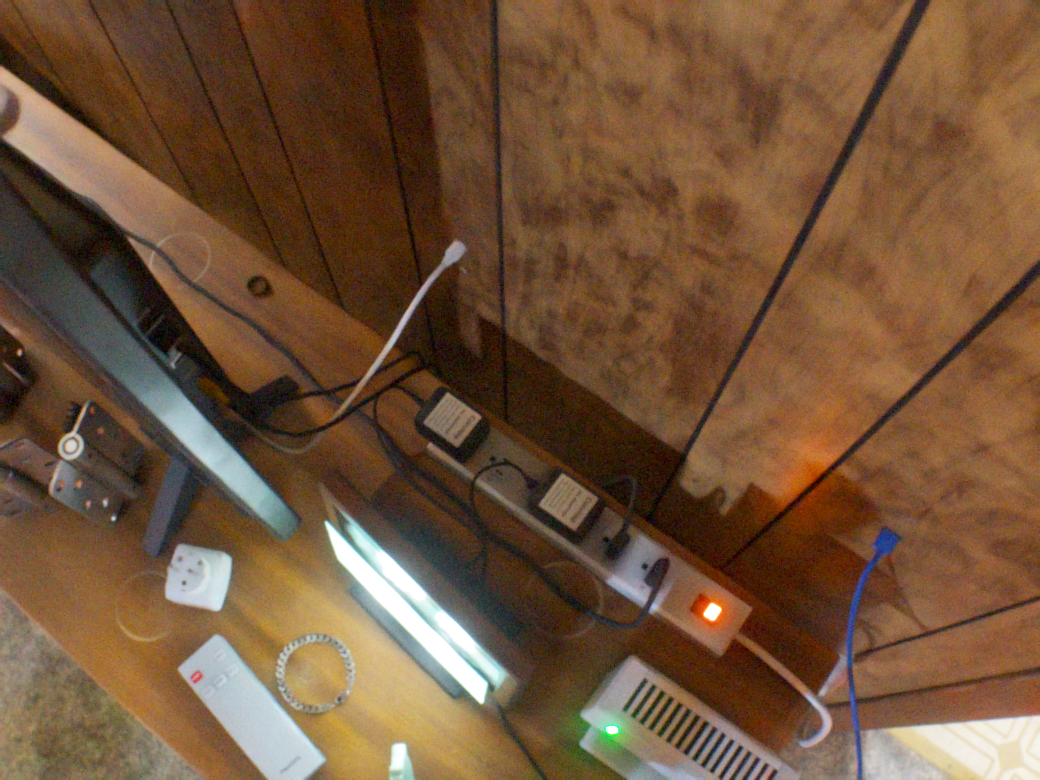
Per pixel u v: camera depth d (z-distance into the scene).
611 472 1.006
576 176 0.571
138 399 0.489
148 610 0.864
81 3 0.866
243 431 0.826
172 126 1.003
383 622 0.854
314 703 0.837
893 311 0.475
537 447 0.922
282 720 0.811
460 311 0.899
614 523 0.863
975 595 0.676
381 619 0.855
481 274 0.792
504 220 0.682
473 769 0.817
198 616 0.863
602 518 0.865
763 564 0.933
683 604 0.837
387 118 0.666
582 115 0.514
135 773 1.362
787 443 0.680
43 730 1.381
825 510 0.731
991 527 0.582
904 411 0.544
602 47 0.455
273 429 0.710
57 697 1.400
